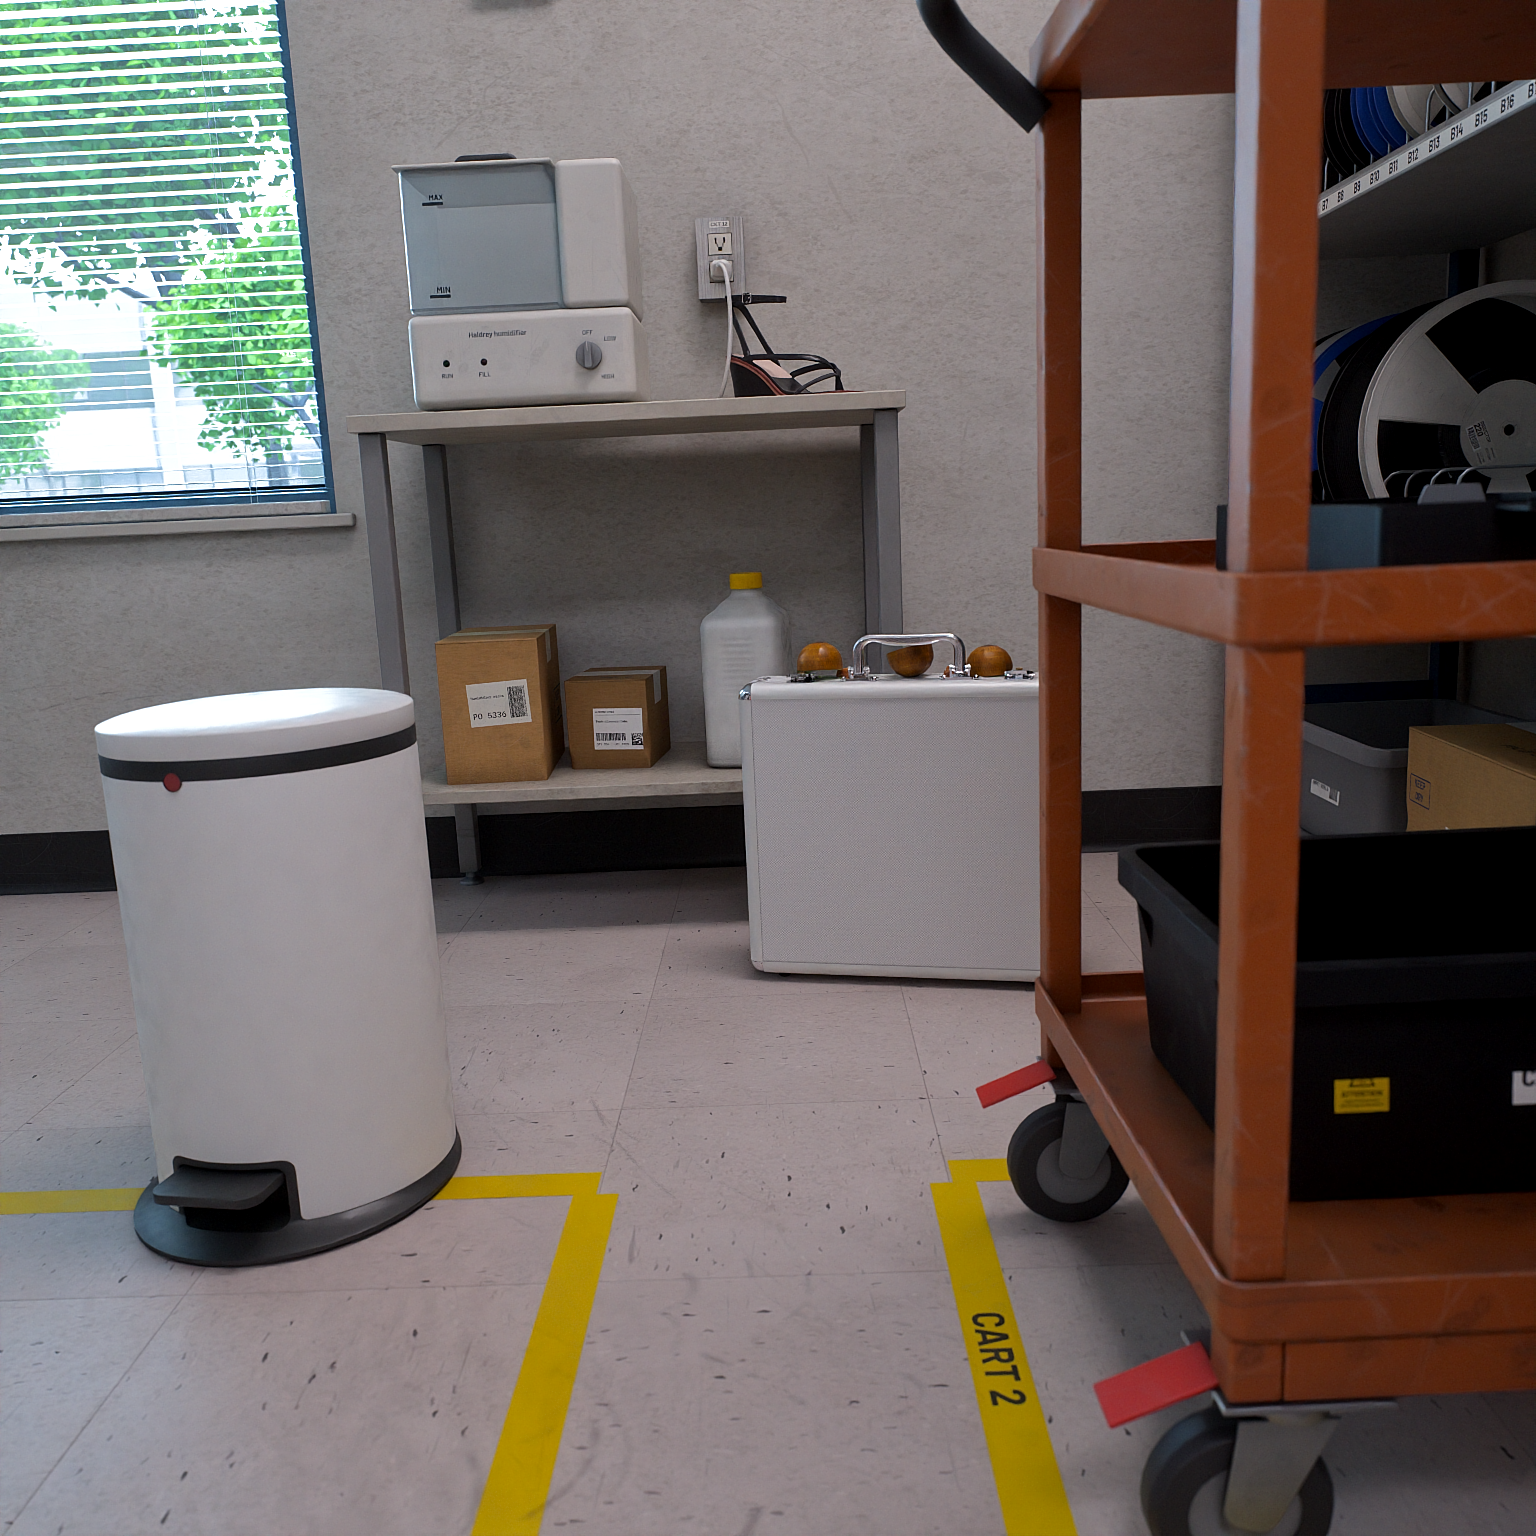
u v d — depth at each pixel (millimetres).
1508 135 1279
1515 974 724
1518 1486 789
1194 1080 882
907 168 2035
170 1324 1011
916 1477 818
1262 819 620
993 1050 1444
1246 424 592
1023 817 1571
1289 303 578
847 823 1621
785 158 2035
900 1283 1022
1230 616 609
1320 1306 662
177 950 1080
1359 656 2164
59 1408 919
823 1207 1137
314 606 2173
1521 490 1568
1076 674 1022
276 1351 972
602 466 2125
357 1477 840
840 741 1603
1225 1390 680
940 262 2060
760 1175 1196
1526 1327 666
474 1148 1273
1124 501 2123
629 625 2171
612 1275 1050
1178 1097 917
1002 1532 771
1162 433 2103
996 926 1604
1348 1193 771
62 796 2239
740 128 2028
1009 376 2090
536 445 2120
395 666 1806
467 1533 789
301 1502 820
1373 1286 660
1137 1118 889
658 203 2050
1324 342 1853
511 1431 875
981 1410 875
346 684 2196
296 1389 928
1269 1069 644
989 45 933
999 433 2106
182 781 1050
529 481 2131
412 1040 1167
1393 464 1687
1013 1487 805
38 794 2239
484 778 1894
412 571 2160
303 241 2153
